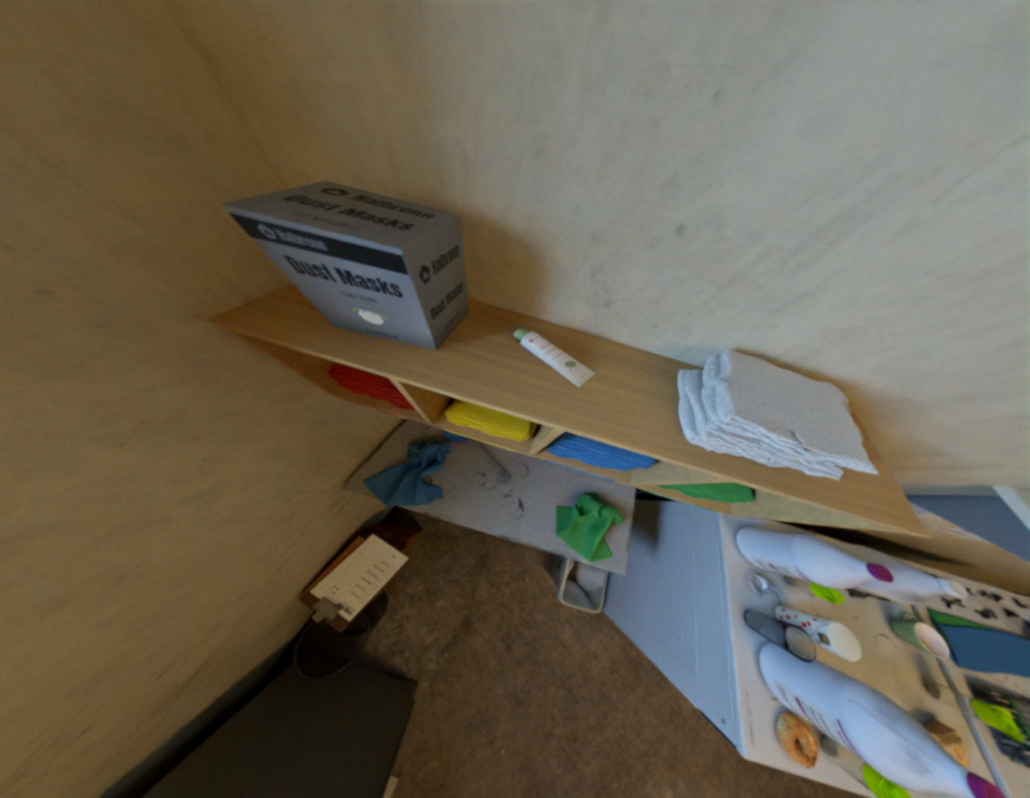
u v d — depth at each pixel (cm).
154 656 48.2
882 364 31.7
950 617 76.5
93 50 18.6
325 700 88.0
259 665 88.0
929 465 48.8
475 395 29.5
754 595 71.3
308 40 19.8
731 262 25.8
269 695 84.1
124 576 37.0
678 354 40.2
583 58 16.9
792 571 65.0
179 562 43.6
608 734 108.0
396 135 23.9
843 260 23.1
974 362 28.3
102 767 49.7
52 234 20.5
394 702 95.0
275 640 89.7
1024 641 75.2
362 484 78.1
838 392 31.1
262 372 40.7
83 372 25.1
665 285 30.1
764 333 32.3
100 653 39.2
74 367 24.5
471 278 37.7
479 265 35.1
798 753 52.3
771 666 59.5
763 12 13.9
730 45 15.1
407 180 27.3
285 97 23.6
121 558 35.6
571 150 21.4
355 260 20.9
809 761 51.6
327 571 92.8
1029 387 29.1
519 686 111.9
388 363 30.1
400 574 128.3
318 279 24.0
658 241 25.9
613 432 29.8
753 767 109.6
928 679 66.3
